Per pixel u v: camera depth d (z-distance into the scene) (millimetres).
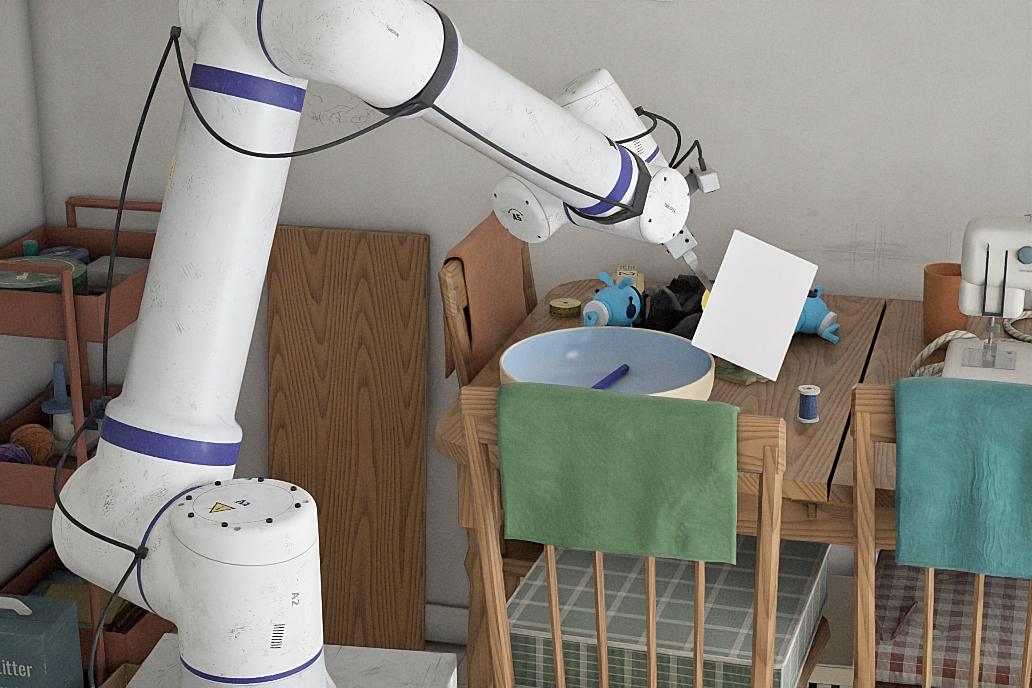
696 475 2293
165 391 2169
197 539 2044
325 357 3503
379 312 3457
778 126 3201
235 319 2185
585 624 2574
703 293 3019
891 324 3073
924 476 2359
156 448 2159
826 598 2820
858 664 2542
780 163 3219
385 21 2060
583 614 2601
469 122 2232
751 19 3157
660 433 2291
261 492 2130
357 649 2385
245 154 2109
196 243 2158
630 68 3236
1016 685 2531
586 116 2641
